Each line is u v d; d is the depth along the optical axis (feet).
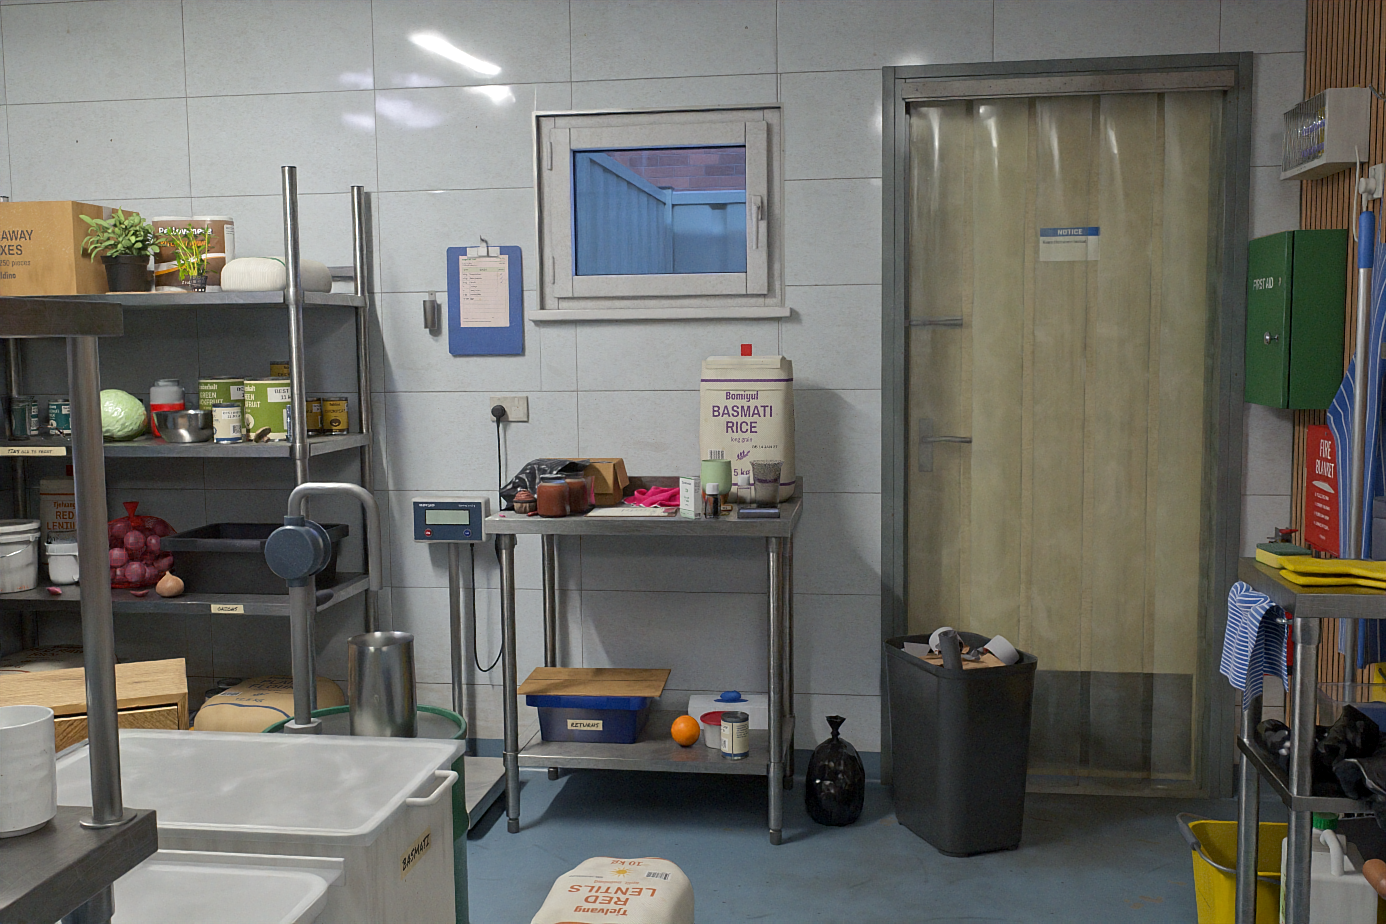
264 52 13.018
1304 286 10.652
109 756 3.832
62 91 13.366
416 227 12.963
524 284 12.860
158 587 11.983
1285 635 7.287
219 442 11.812
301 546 7.883
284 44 12.981
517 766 11.605
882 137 12.195
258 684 12.811
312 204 13.095
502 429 13.032
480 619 13.254
